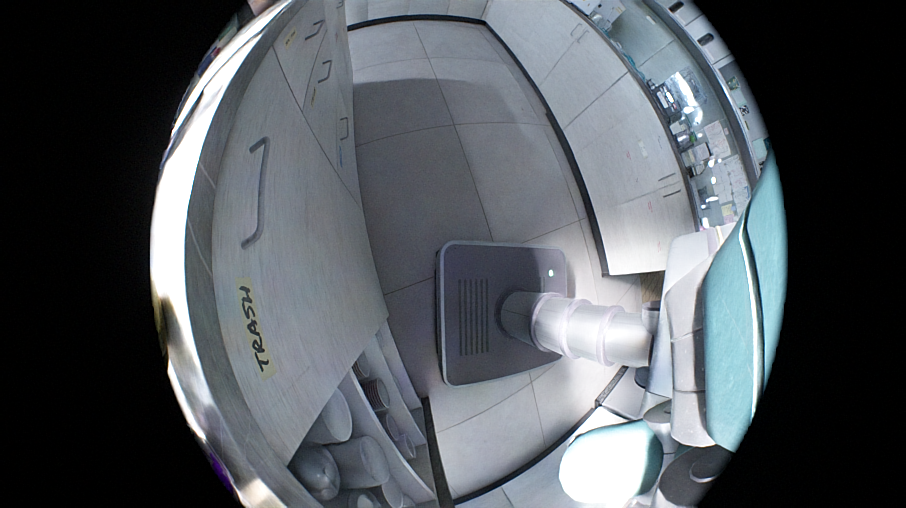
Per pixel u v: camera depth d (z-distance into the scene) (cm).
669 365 9.5
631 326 24.6
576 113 106.1
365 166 89.0
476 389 93.7
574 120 111.3
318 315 20.8
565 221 125.3
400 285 89.1
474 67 121.4
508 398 98.4
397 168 94.4
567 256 122.2
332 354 20.9
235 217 7.0
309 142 24.9
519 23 99.3
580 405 115.8
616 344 26.3
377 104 93.9
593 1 40.5
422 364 87.4
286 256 15.9
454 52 118.4
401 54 103.0
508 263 75.9
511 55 138.6
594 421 99.1
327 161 36.1
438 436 83.3
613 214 108.3
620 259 110.8
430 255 95.1
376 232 88.1
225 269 5.4
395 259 89.7
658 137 56.8
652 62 55.2
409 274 91.0
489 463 88.7
